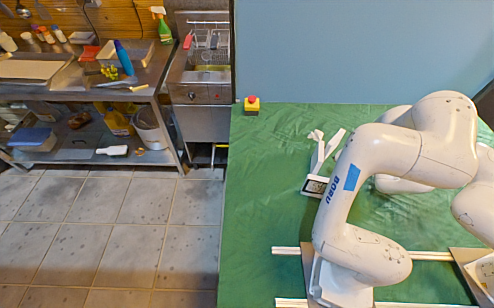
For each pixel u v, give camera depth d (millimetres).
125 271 1433
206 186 1819
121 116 1734
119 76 1255
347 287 494
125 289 1377
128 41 1403
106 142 1863
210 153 1865
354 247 379
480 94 993
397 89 1006
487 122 1378
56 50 1447
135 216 1664
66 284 1390
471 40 821
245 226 708
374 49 861
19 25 1516
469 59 880
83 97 1170
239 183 807
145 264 1458
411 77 954
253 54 895
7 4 1413
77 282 1396
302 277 618
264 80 992
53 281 1401
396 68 923
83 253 1503
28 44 1501
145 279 1404
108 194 1780
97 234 1582
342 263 391
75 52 1429
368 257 373
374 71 937
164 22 1396
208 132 1485
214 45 1007
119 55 1150
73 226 1619
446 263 637
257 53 891
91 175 1894
